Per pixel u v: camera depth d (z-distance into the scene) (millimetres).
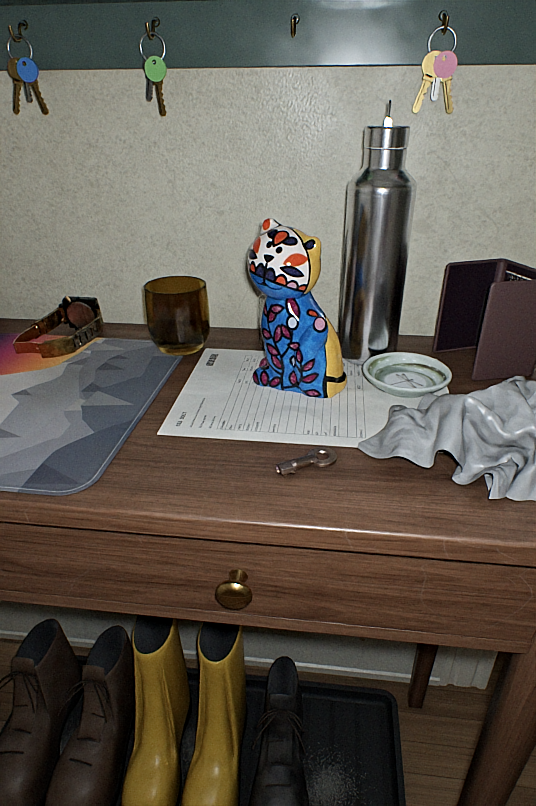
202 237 732
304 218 703
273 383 591
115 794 931
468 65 594
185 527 419
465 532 398
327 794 949
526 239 683
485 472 422
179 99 650
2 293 812
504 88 605
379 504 426
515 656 510
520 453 441
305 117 644
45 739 960
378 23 579
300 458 464
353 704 1090
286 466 455
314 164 669
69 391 591
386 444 473
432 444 452
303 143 658
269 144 663
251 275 539
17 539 483
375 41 588
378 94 622
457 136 634
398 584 453
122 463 475
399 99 622
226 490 442
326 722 1059
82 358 667
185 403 568
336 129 646
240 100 643
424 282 726
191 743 1025
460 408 424
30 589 517
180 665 969
